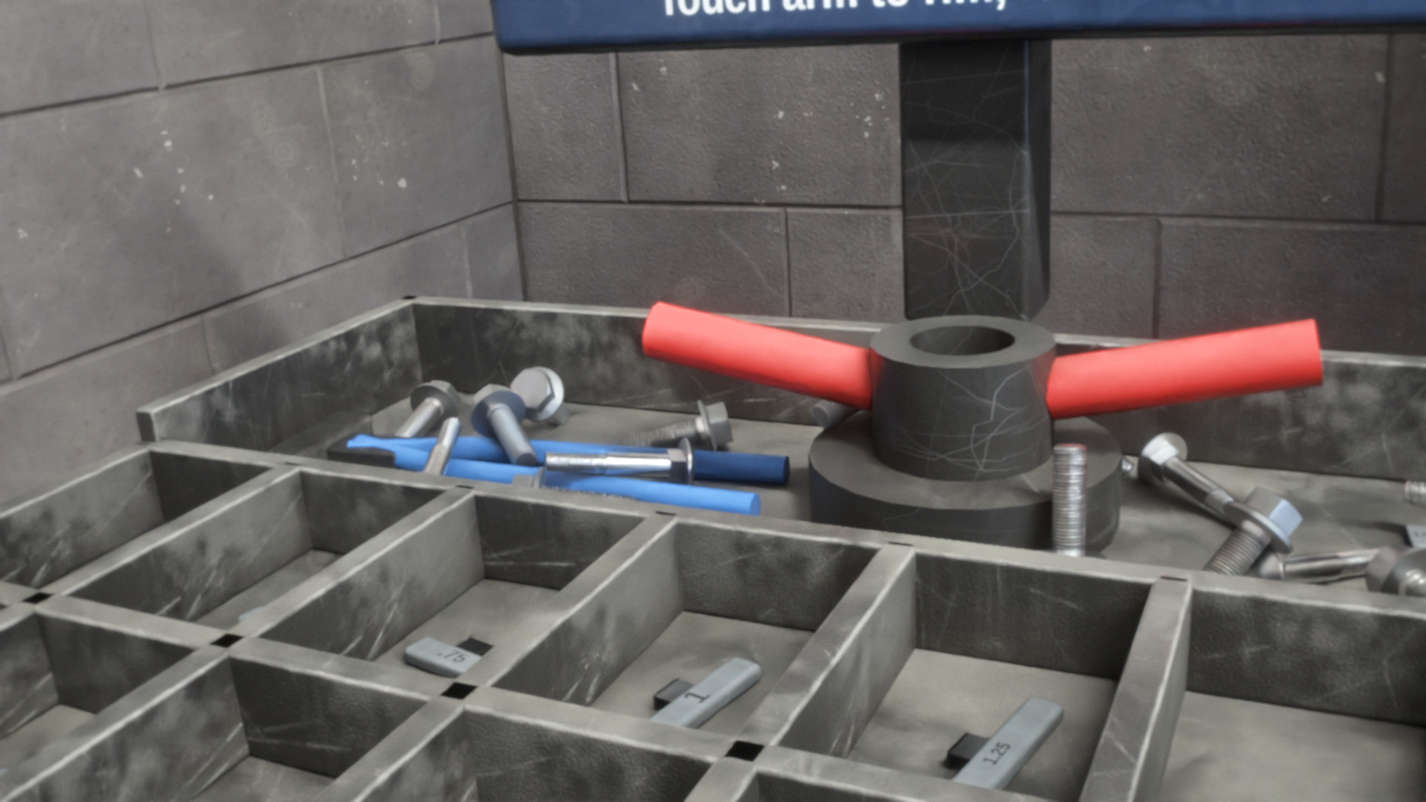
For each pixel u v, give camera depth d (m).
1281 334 0.480
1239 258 1.305
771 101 1.461
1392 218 1.234
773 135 1.473
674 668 0.450
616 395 0.706
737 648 0.460
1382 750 0.377
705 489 0.561
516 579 0.517
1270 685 0.401
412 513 0.496
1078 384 0.506
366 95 1.384
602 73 1.538
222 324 1.230
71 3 1.053
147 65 1.127
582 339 0.704
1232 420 0.573
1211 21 0.515
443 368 0.750
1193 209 1.310
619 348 0.696
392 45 1.413
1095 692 0.418
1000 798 0.310
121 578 0.470
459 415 0.714
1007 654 0.436
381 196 1.419
